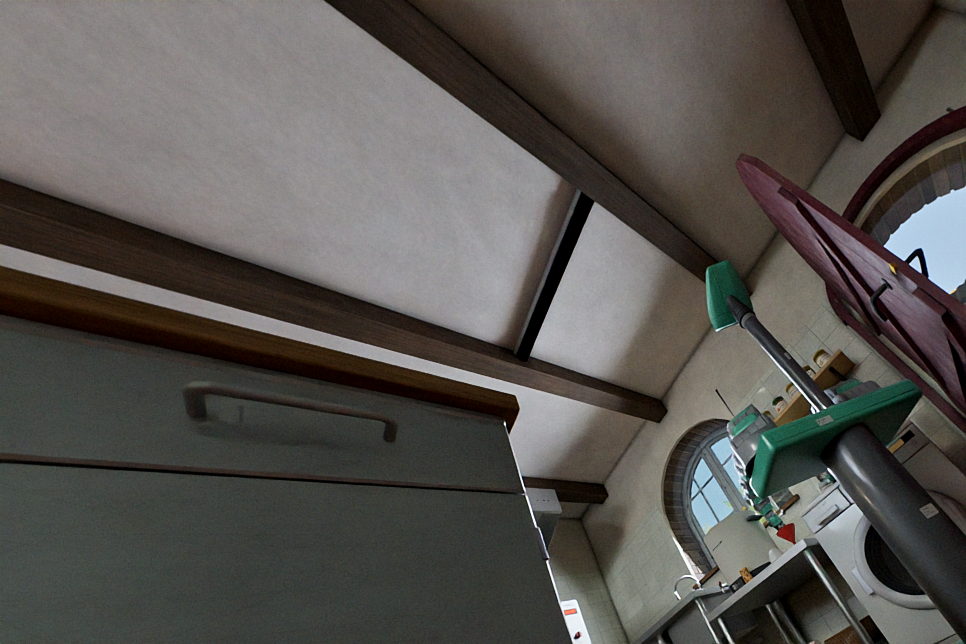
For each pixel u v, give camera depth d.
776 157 2.069
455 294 1.887
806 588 2.268
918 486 0.957
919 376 1.811
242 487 0.311
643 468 3.356
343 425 0.404
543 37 1.353
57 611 0.213
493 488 0.481
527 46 1.353
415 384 0.482
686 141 1.820
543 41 1.361
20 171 1.074
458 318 1.982
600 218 1.920
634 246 2.111
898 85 1.937
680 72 1.605
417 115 1.362
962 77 1.740
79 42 0.973
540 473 3.239
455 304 1.922
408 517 0.387
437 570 0.372
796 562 1.692
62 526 0.234
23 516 0.227
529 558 0.449
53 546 0.227
